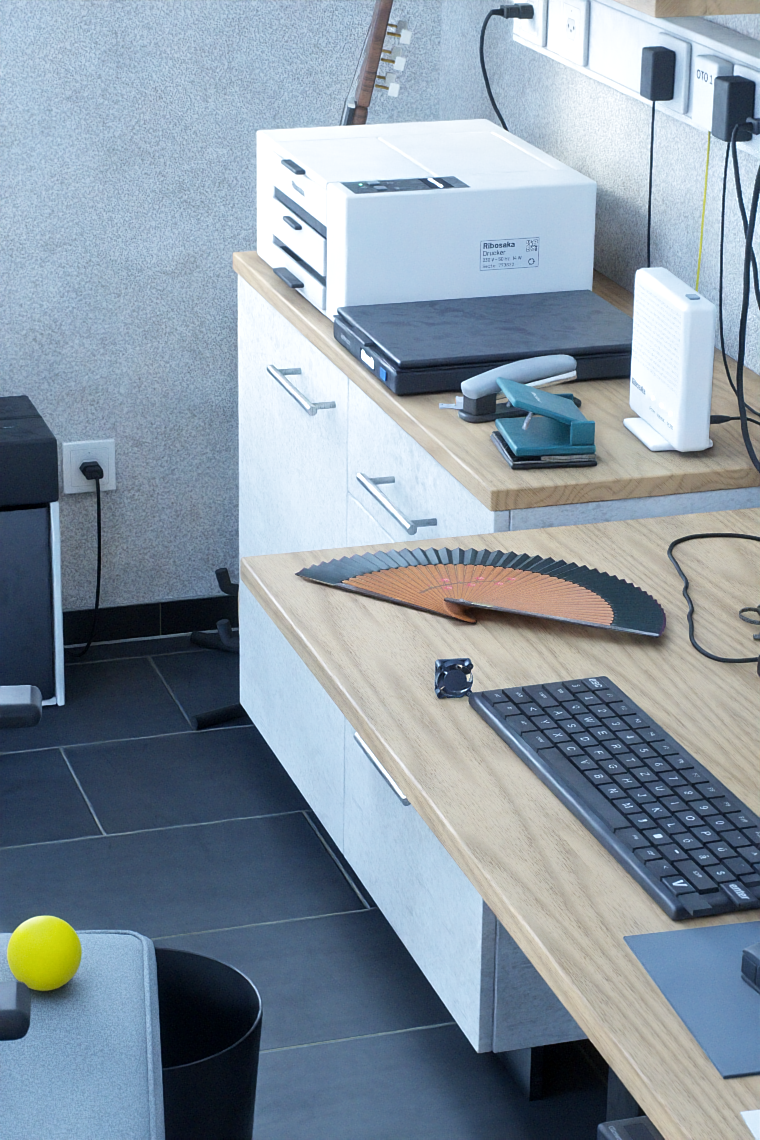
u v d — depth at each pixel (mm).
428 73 4284
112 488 4347
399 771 2291
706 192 3382
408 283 3418
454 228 3411
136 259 4243
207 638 4411
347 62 4239
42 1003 2416
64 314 4237
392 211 3379
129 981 2472
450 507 3020
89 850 3738
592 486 2905
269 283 3647
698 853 2100
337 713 3536
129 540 4397
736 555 2768
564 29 3606
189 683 4284
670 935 2007
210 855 3729
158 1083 2326
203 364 4334
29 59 4088
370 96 3941
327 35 4214
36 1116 2250
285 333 3602
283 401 3644
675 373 2951
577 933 2014
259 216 3744
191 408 4353
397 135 3700
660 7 2749
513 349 3211
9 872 3674
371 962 3456
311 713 3657
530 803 2219
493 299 3420
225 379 4354
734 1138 1759
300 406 3566
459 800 2223
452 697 2418
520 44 3945
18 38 4073
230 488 4420
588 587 2660
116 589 4419
